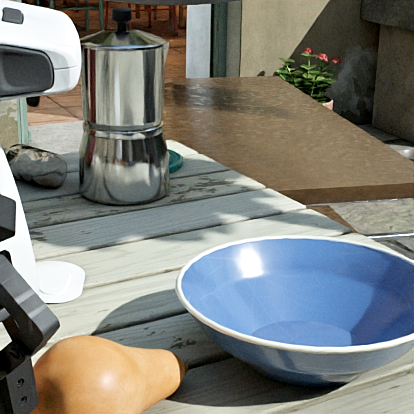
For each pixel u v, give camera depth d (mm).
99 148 918
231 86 2858
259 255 695
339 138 2270
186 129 2327
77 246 824
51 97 4695
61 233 855
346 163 2059
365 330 652
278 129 2346
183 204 941
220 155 2102
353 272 687
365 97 4229
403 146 3884
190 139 2234
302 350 531
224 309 653
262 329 661
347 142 2235
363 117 4262
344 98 4176
